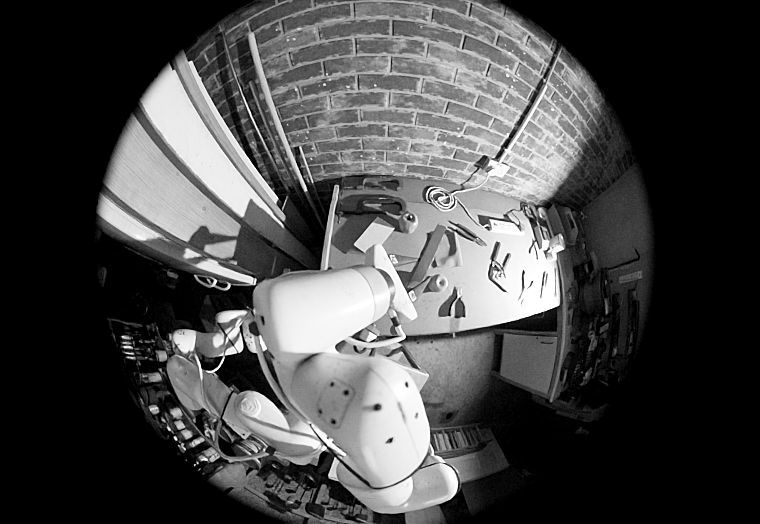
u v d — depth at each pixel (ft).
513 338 3.368
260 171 2.316
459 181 2.604
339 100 1.316
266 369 0.366
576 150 0.768
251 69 0.548
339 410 0.179
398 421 0.186
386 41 0.566
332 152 2.164
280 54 0.523
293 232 2.928
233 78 0.531
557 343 1.687
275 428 0.335
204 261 1.193
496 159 1.864
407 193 2.564
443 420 3.427
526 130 1.130
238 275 1.835
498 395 3.524
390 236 2.307
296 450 0.271
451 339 4.536
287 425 0.383
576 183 1.364
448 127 1.587
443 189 2.585
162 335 3.406
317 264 4.451
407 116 1.533
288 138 1.778
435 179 2.647
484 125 1.379
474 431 2.819
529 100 0.674
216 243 1.076
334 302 0.400
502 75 0.573
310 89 1.101
